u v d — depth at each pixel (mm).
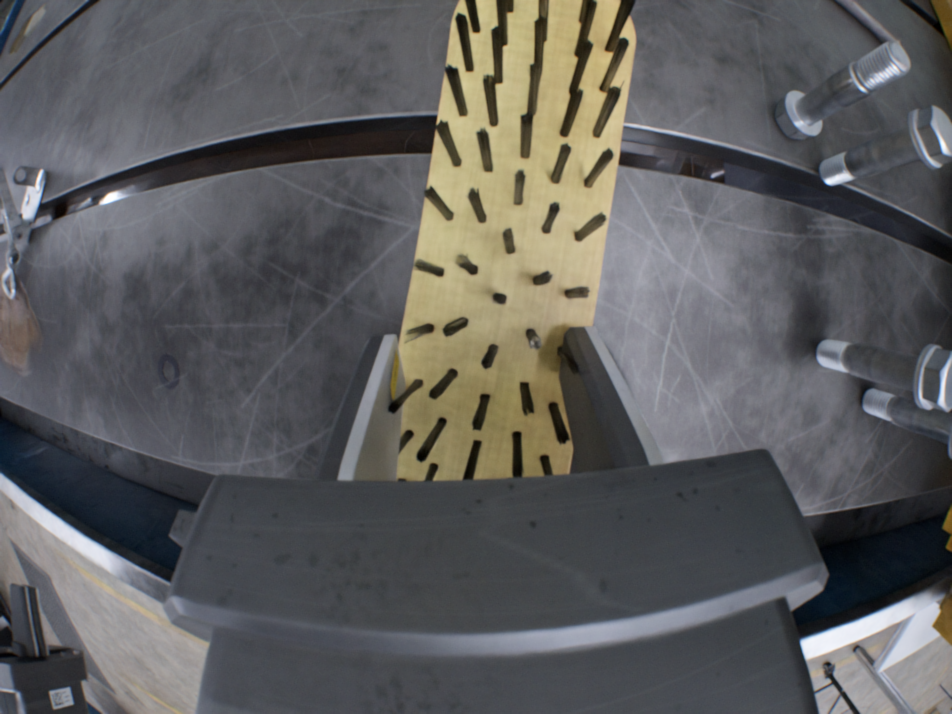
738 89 119
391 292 144
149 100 140
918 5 77
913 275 119
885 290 123
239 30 131
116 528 194
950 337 118
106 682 1705
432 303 126
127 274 155
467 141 118
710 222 130
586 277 121
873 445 133
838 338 129
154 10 131
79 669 152
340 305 146
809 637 129
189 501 257
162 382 160
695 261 132
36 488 195
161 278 153
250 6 129
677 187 129
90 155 148
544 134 115
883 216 130
